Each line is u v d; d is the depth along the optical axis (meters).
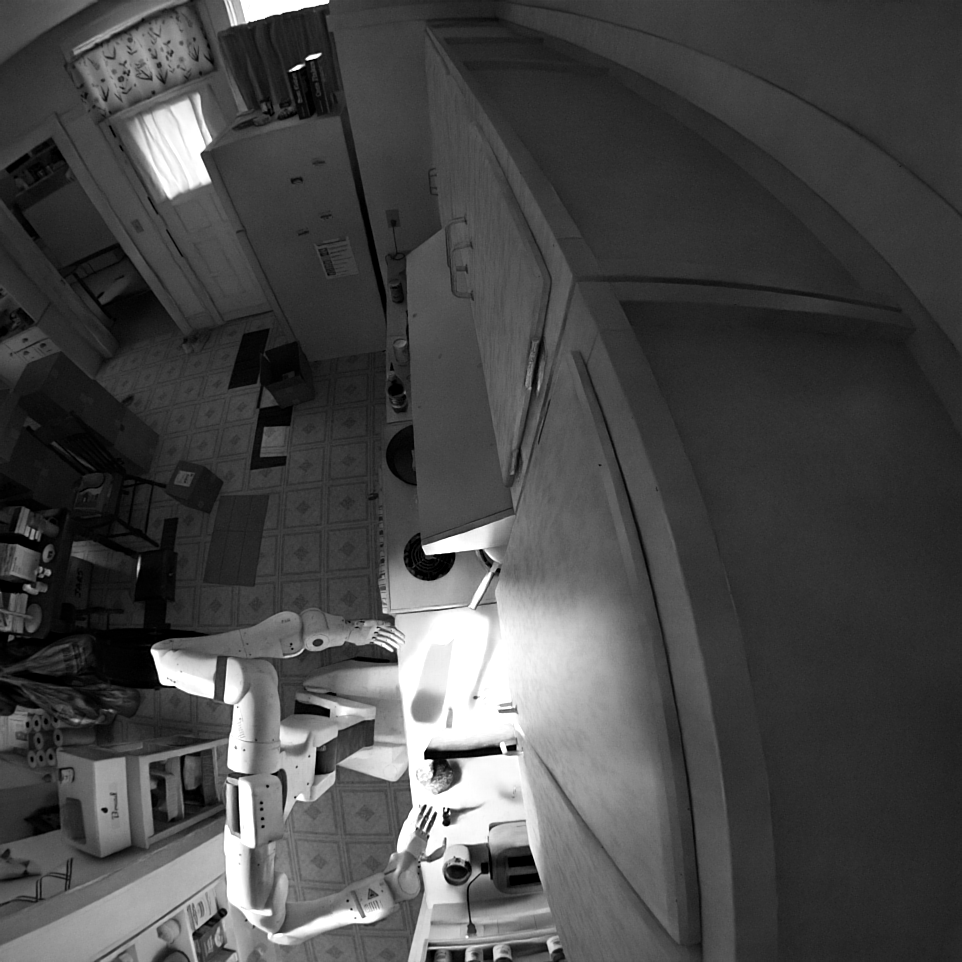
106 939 0.503
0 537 1.415
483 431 0.592
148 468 2.557
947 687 0.106
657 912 0.101
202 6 1.028
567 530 0.223
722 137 0.340
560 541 0.242
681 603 0.124
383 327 2.730
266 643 0.849
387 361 1.742
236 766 0.562
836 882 0.079
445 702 1.157
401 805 1.701
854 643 0.123
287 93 1.655
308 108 1.371
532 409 0.334
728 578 0.140
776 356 0.192
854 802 0.094
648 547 0.148
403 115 1.409
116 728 1.769
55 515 1.584
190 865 1.009
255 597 2.182
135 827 0.981
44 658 1.263
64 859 0.709
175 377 2.971
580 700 0.219
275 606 2.161
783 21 0.181
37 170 2.754
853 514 0.149
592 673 0.194
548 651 0.310
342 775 1.764
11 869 0.479
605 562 0.166
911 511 0.148
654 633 0.138
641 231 0.243
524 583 0.409
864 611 0.128
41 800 1.226
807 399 0.178
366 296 2.453
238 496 2.460
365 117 1.389
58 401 1.688
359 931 1.356
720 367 0.186
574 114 0.376
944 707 0.102
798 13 0.161
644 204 0.263
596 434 0.175
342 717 1.274
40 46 0.786
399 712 1.665
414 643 1.238
